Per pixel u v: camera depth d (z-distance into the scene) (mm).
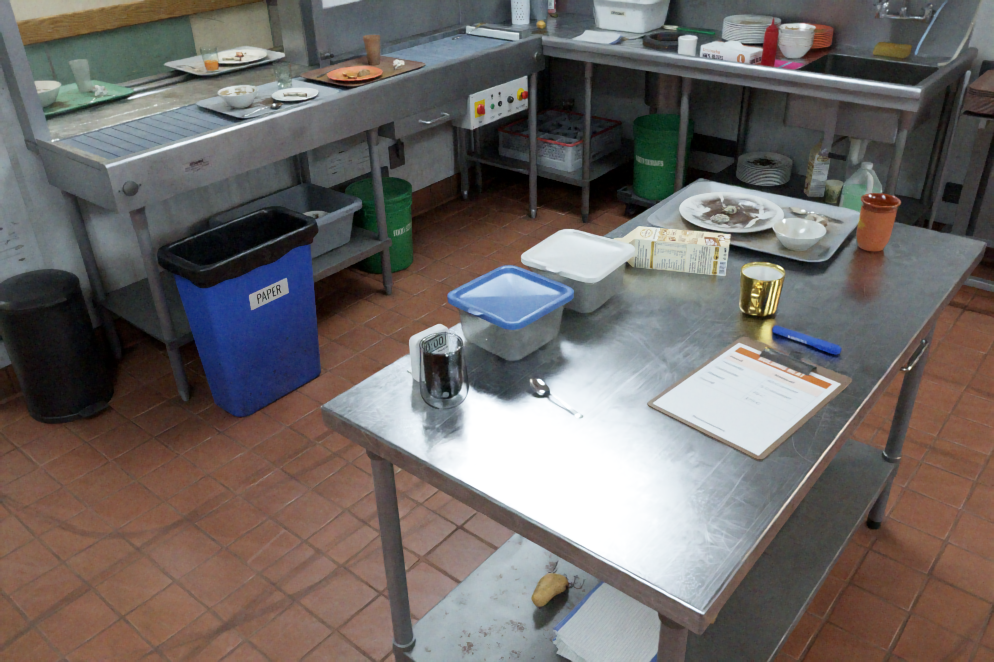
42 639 2204
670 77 4009
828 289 1836
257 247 2779
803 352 1621
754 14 4123
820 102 3458
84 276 3250
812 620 2186
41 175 3011
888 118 3316
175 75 3738
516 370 1595
